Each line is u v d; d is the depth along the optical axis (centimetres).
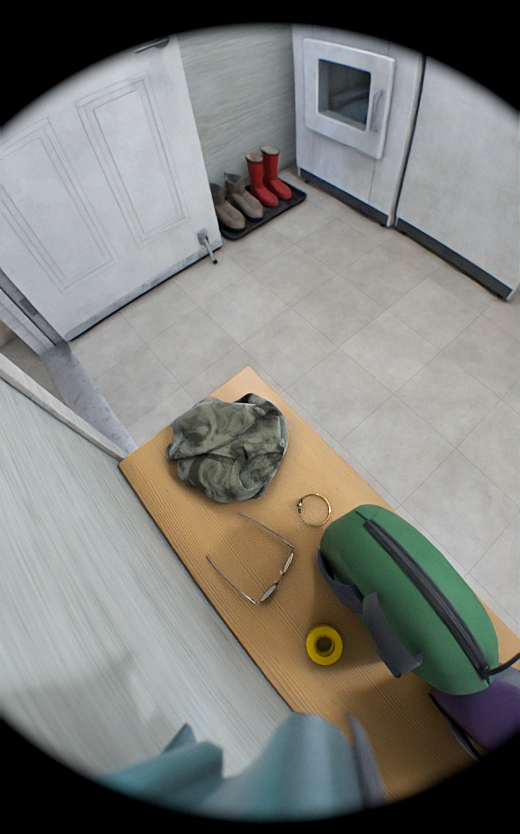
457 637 32.0
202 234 161.3
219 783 12.6
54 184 106.2
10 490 32.3
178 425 74.8
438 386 134.2
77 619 27.7
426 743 54.3
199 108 145.2
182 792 10.6
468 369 136.3
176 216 146.5
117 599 36.7
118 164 115.1
